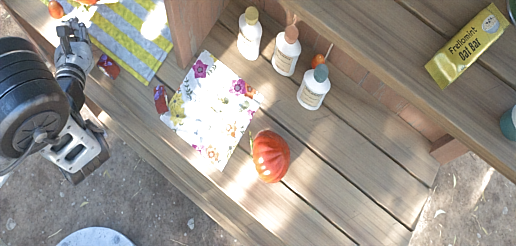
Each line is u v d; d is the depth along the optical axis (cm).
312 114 88.3
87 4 86.0
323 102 89.4
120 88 86.2
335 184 84.4
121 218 162.0
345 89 90.6
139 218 162.6
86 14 89.9
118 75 87.0
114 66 83.8
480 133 41.9
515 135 40.6
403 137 88.6
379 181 85.4
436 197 175.4
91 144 63.3
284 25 93.4
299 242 80.5
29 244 156.2
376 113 89.6
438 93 42.7
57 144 54.0
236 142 85.0
